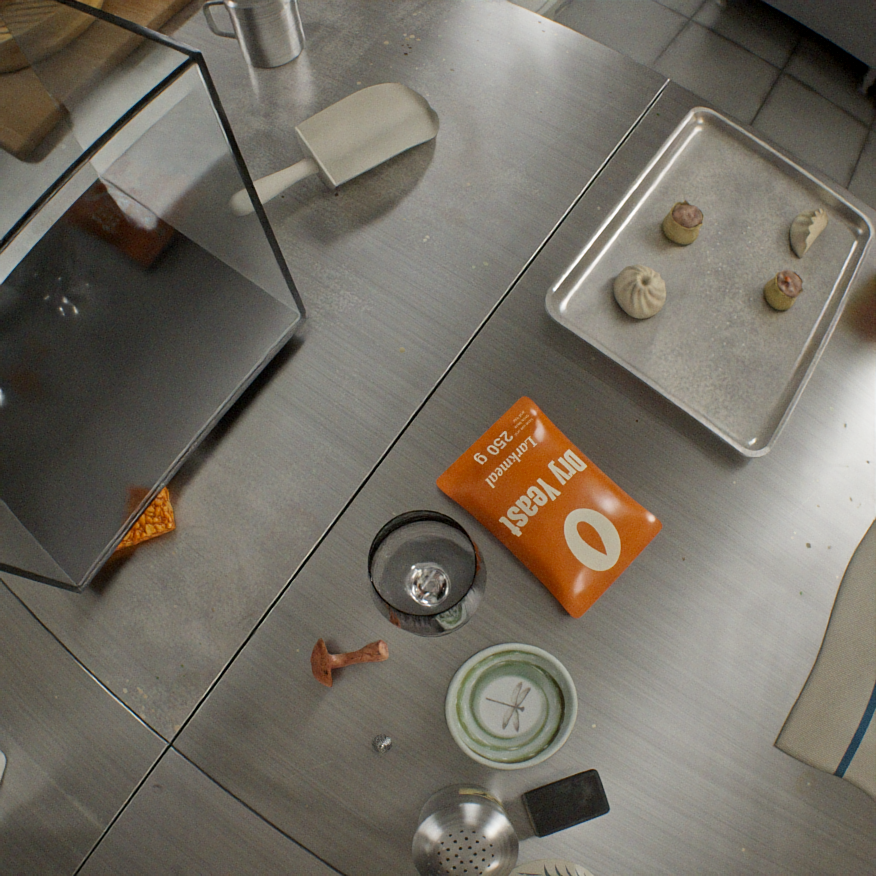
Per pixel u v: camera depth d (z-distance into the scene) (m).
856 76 1.715
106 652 0.542
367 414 0.596
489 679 0.524
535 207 0.651
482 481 0.549
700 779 0.501
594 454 0.582
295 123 0.688
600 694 0.526
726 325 0.609
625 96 0.692
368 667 0.537
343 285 0.631
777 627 0.535
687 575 0.551
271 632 0.546
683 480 0.573
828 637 0.528
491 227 0.645
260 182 0.618
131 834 0.495
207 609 0.552
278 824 0.500
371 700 0.530
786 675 0.522
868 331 0.609
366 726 0.524
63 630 0.547
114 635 0.546
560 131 0.677
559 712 0.511
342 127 0.660
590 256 0.625
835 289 0.617
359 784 0.510
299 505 0.576
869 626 0.528
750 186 0.653
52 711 0.526
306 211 0.655
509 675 0.525
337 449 0.588
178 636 0.546
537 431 0.560
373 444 0.589
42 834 0.491
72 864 0.483
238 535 0.569
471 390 0.600
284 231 0.650
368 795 0.507
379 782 0.510
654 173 0.651
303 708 0.528
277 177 0.624
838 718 0.507
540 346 0.610
